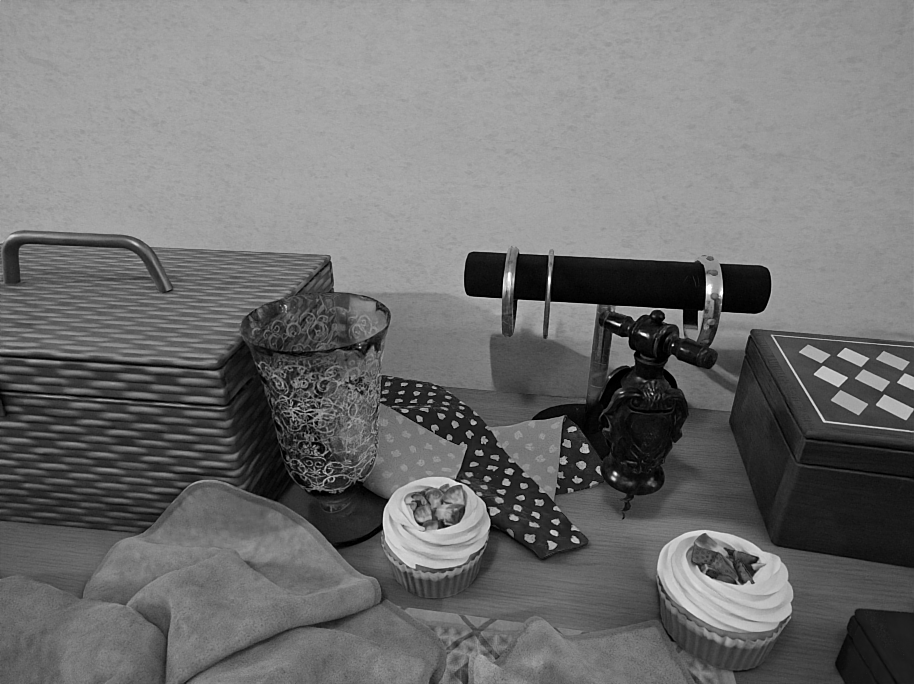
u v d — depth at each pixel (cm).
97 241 41.4
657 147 45.7
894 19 40.0
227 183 52.8
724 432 50.4
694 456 47.4
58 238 41.7
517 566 37.2
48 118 53.0
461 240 51.4
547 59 44.3
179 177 53.3
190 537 38.5
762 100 43.2
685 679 30.1
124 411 35.3
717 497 43.0
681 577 31.2
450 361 56.8
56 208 56.7
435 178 49.5
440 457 44.4
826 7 40.3
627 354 53.5
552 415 50.5
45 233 41.9
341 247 53.6
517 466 45.2
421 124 47.8
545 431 46.8
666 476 45.1
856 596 35.4
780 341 45.6
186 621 28.9
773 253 47.6
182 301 41.0
